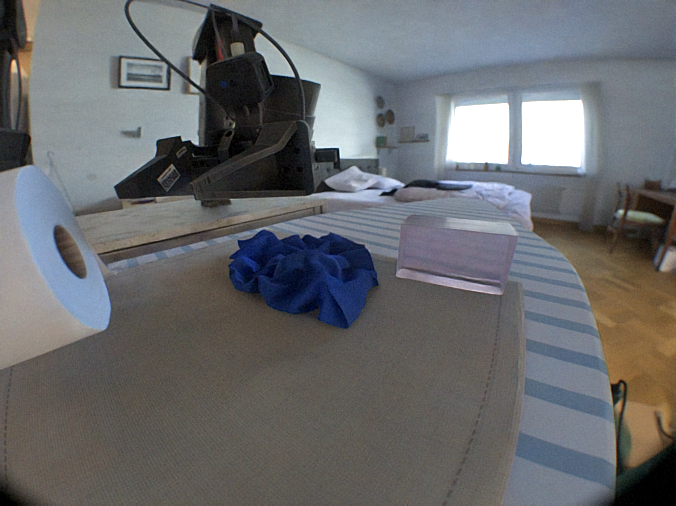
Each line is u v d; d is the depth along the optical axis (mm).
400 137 4288
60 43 1015
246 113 200
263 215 410
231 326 120
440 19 1785
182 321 122
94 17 1100
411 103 3958
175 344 102
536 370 70
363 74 3415
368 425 61
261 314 132
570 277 137
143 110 1559
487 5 1424
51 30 938
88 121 1307
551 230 2471
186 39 1625
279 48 181
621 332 712
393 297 145
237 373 86
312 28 2094
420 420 60
